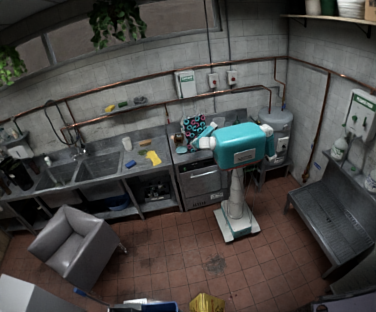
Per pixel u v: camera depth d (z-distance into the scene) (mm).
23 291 1059
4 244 2238
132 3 1286
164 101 2338
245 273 1835
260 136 1499
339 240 1509
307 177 2415
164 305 1407
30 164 2407
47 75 1854
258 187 2689
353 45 1268
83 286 1489
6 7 937
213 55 2122
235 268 1902
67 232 1899
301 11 1526
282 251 1950
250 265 1898
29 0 1040
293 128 2584
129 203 2606
